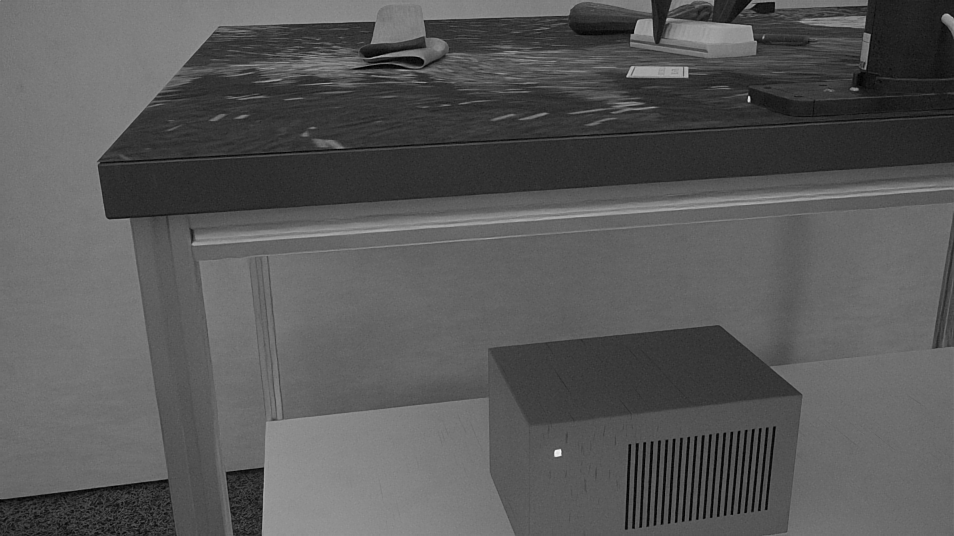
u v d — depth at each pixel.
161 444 1.808
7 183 1.592
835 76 0.734
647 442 1.161
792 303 2.009
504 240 1.819
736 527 1.235
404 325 1.834
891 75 0.580
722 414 1.170
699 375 1.243
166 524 1.711
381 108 0.621
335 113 0.604
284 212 0.509
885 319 2.074
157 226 0.504
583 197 0.542
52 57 1.543
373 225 0.528
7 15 1.508
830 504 1.319
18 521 1.730
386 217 0.528
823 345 2.062
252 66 0.874
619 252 1.881
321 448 1.493
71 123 1.582
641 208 0.555
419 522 1.294
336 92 0.697
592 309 1.911
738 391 1.196
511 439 1.229
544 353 1.320
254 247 0.511
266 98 0.674
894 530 1.258
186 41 1.578
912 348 2.117
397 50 0.851
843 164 0.558
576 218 0.545
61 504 1.781
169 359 0.523
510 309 1.871
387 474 1.415
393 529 1.279
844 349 2.078
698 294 1.952
